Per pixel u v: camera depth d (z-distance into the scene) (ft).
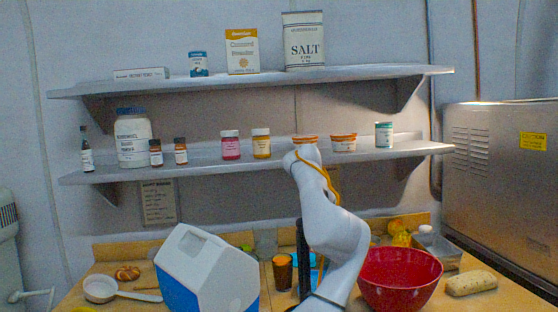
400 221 4.953
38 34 4.452
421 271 3.475
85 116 4.685
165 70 4.174
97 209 4.877
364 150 4.498
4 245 4.340
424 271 3.439
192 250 3.176
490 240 4.094
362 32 4.927
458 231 4.841
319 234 1.799
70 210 4.836
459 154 4.725
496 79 5.252
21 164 4.666
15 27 4.411
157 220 4.962
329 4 4.825
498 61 5.214
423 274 3.440
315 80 4.335
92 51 4.575
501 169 3.851
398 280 3.624
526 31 5.195
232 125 4.916
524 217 3.519
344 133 4.617
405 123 5.182
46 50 4.495
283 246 5.061
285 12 4.351
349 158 4.232
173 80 3.889
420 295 2.884
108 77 4.648
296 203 5.176
